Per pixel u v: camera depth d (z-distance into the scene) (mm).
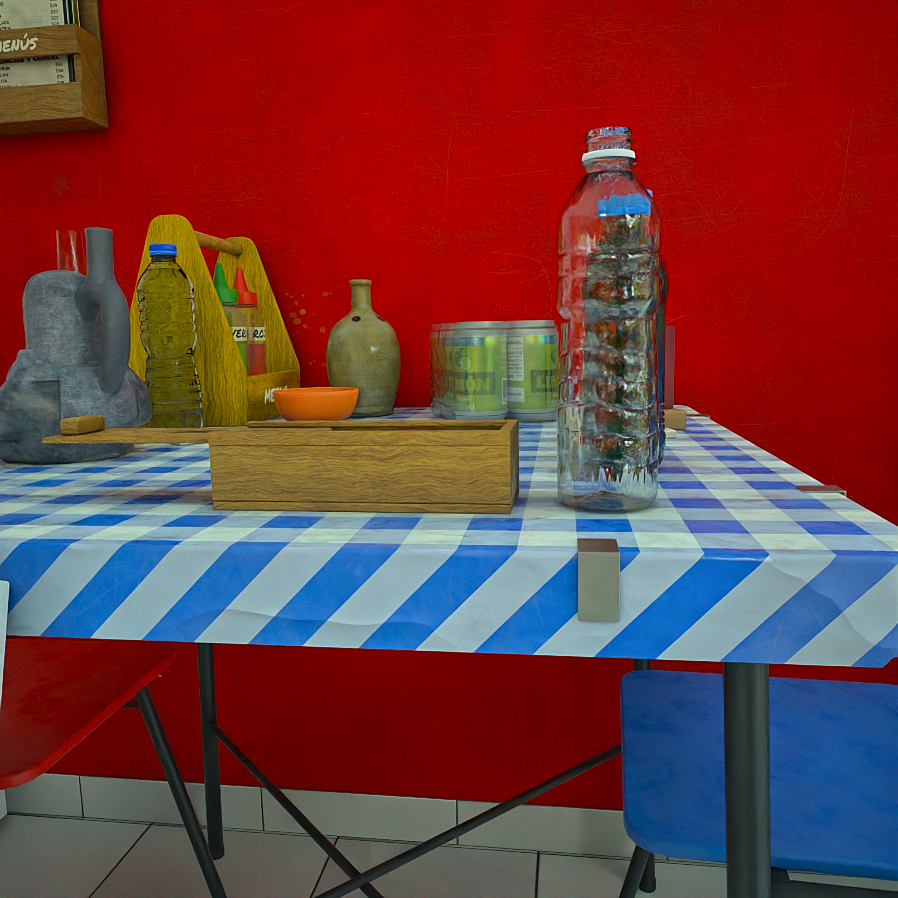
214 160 1212
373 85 1160
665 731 785
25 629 431
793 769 712
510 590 391
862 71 1063
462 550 394
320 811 1346
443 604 397
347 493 483
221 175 1213
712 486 538
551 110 1129
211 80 1194
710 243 1124
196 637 417
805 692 863
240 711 1344
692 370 1153
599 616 384
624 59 1105
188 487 581
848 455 1138
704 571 376
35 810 1432
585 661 1241
